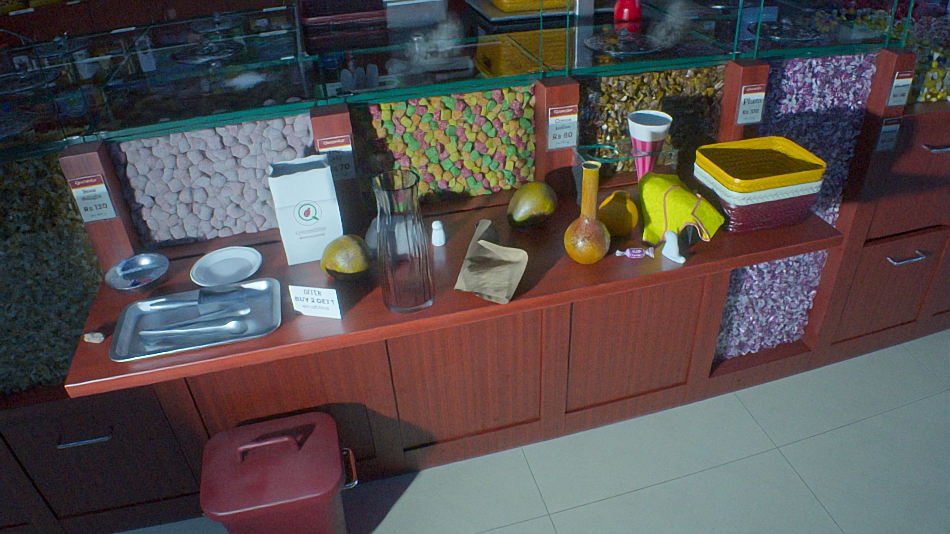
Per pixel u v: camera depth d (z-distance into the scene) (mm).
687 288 1523
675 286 1509
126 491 1397
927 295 1817
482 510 1501
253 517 1166
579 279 1043
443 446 1577
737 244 1113
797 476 1533
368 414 1454
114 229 1072
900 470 1521
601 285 1032
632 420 1716
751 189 1064
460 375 1475
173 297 1007
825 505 1457
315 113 1083
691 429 1679
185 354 919
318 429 1290
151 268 1094
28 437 1251
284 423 1308
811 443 1615
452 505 1515
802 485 1509
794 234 1135
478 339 1432
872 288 1726
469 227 1189
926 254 1719
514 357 1490
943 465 1520
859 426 1650
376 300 1015
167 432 1339
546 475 1579
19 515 1354
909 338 1908
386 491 1554
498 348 1462
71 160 992
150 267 1095
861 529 1394
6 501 1323
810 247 1119
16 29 3861
